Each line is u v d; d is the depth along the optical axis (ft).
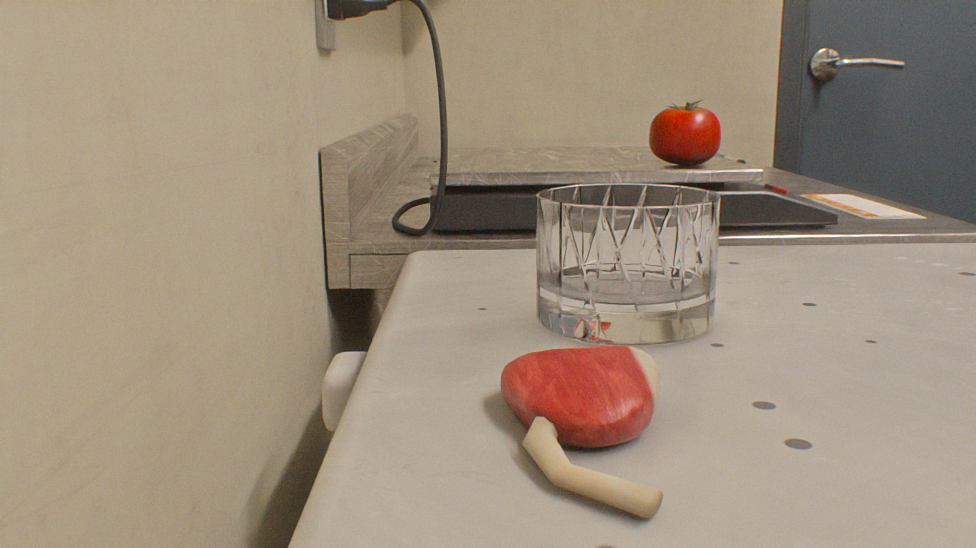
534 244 2.373
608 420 0.978
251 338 1.620
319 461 2.277
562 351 1.168
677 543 0.799
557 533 0.820
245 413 1.571
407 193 3.400
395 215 2.663
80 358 0.927
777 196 2.435
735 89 5.092
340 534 0.822
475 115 5.099
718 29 5.013
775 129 5.153
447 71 5.039
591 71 5.054
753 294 1.729
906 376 1.242
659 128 2.516
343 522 0.845
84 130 0.945
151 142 1.138
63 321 0.891
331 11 2.364
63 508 0.885
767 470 0.947
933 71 5.288
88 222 0.951
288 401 1.922
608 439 0.981
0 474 0.770
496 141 5.135
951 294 1.710
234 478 1.495
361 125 3.196
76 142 0.925
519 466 0.964
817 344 1.397
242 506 1.543
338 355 1.639
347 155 2.376
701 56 5.046
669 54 5.040
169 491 1.185
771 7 4.991
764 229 2.483
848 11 5.200
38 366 0.839
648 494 0.835
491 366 1.306
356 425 1.090
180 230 1.243
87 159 0.951
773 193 2.435
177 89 1.240
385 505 0.878
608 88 5.078
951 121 5.359
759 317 1.560
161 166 1.173
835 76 5.285
